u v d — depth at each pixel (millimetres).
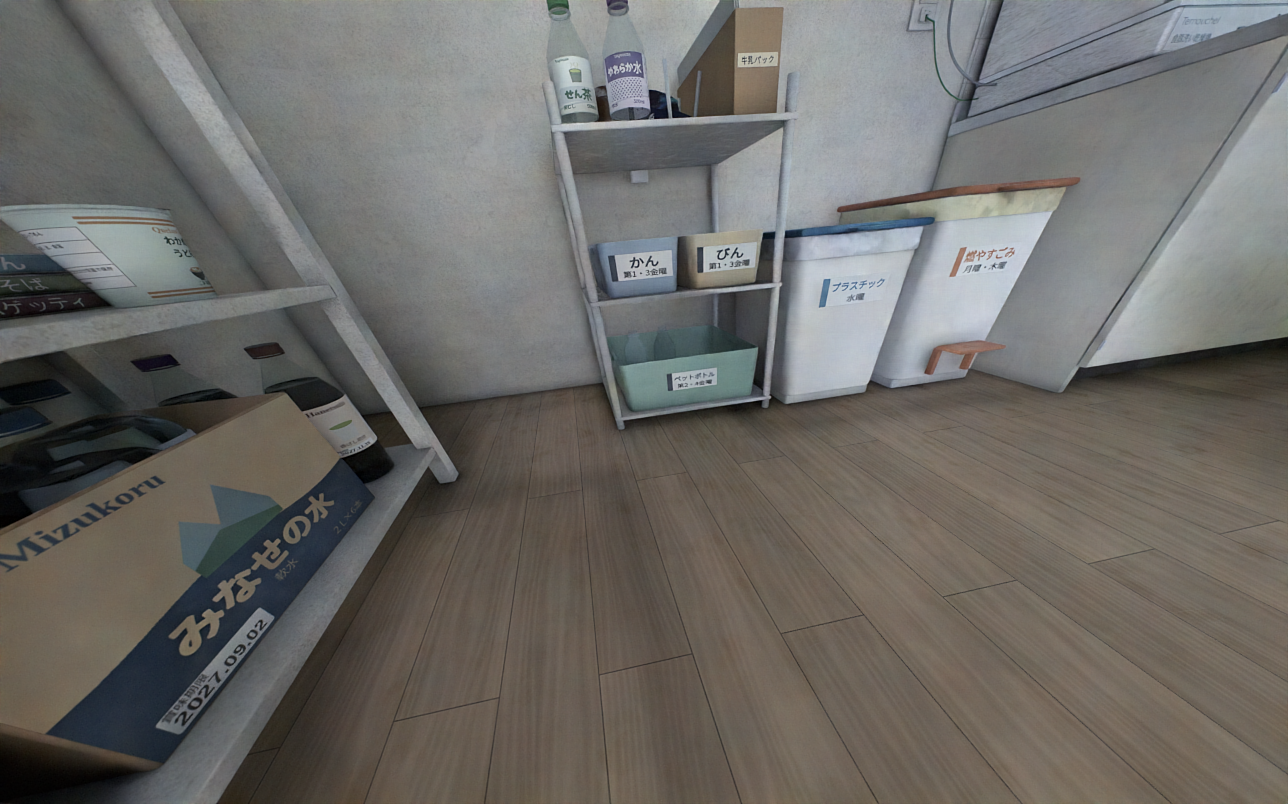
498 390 1234
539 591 510
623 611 471
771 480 696
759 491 669
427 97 800
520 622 469
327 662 443
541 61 800
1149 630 398
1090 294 821
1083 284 829
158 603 294
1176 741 315
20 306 358
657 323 1198
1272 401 802
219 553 345
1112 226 764
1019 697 353
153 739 274
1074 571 469
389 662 436
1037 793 294
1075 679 362
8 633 223
